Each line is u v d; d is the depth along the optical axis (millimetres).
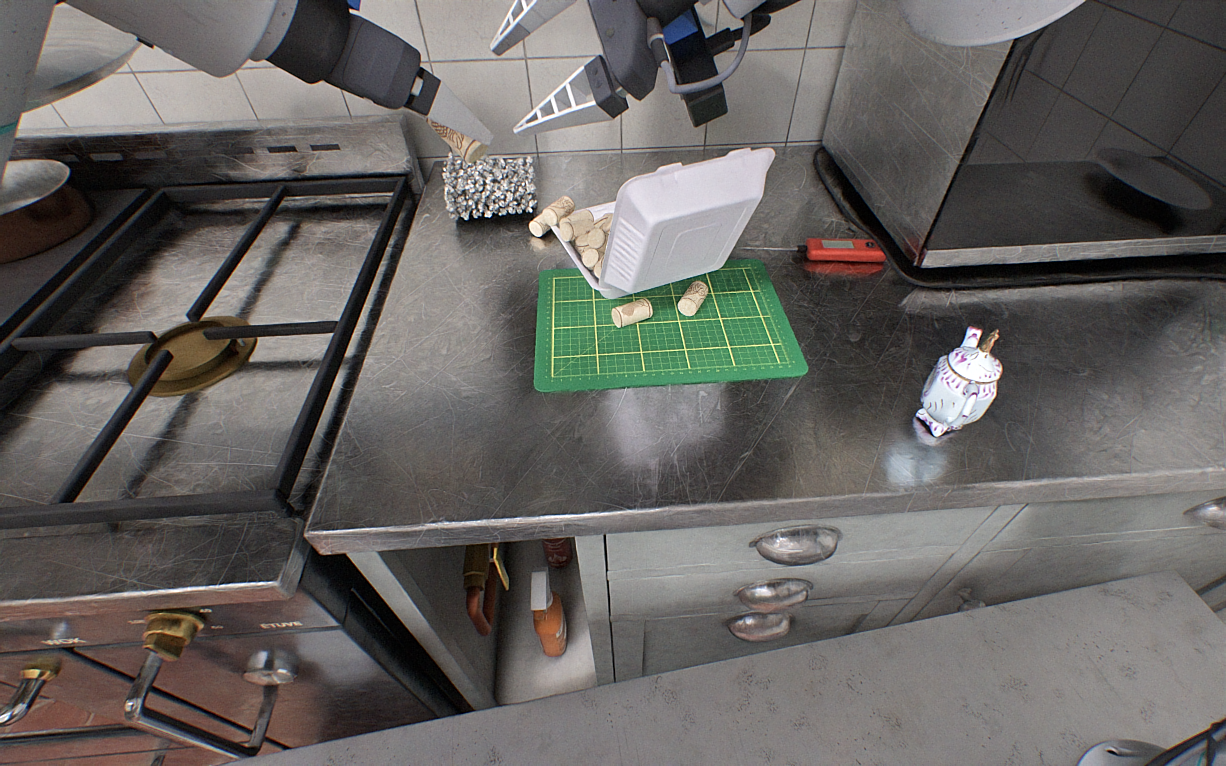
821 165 935
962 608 731
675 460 523
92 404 631
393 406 574
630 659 862
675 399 576
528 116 378
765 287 701
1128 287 698
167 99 873
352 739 522
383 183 922
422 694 817
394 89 320
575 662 1130
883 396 576
